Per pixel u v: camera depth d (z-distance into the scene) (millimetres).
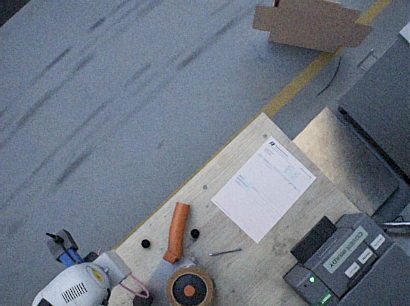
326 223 820
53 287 512
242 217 894
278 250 879
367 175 1732
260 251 879
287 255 877
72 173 1822
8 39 1961
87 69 1920
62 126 1865
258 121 936
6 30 1972
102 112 1877
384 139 1653
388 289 704
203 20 1966
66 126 1865
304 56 1926
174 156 1835
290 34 1828
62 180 1815
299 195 901
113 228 1773
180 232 850
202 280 824
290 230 888
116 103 1885
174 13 1975
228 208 897
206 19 1967
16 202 1795
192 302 815
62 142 1850
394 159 1705
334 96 1887
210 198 903
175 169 1823
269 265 873
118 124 1865
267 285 864
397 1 1994
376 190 1719
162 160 1831
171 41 1944
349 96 1639
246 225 890
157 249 881
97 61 1928
